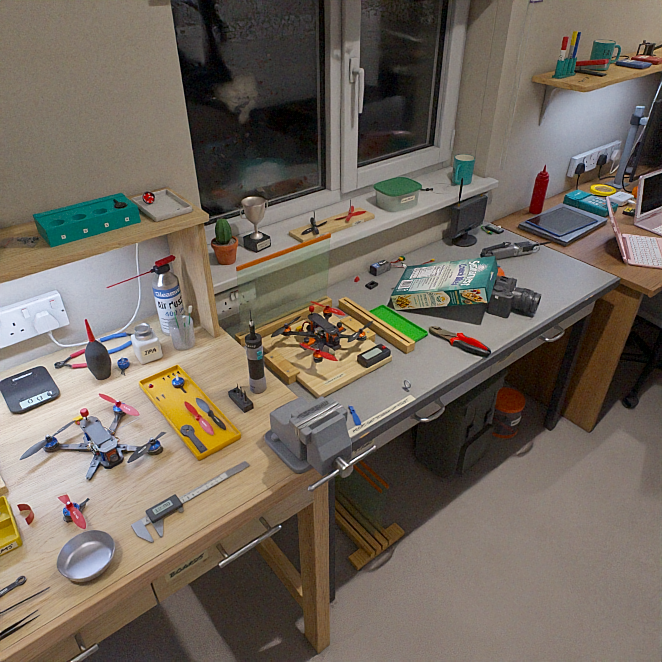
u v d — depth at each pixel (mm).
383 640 1728
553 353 2413
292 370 1532
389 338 1672
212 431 1185
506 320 1773
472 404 1999
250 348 1215
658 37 2561
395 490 2179
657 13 2462
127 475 1102
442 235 2221
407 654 1695
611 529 2042
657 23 2500
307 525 1358
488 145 2150
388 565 1927
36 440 1176
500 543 1996
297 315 1748
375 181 2067
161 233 1219
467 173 2131
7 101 1112
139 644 1718
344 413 1066
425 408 1577
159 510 1022
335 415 1059
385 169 2071
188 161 1408
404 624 1767
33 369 1344
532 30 1997
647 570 1915
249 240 1720
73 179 1256
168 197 1334
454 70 2061
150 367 1367
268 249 1743
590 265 2054
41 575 935
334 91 1799
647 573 1906
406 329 1727
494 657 1689
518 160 2312
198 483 1087
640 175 2424
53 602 899
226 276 1611
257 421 1221
